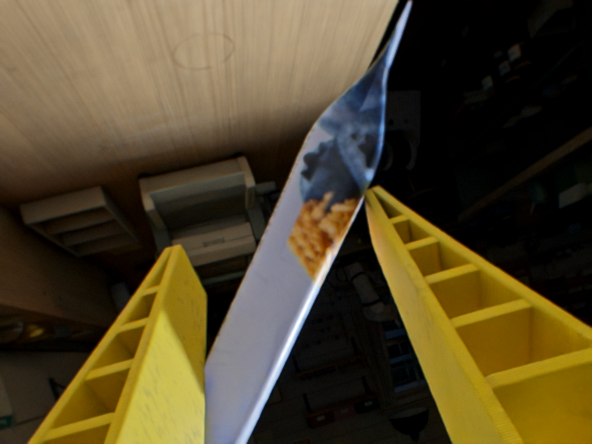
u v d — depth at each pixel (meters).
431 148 3.951
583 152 1.799
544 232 4.192
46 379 1.099
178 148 0.836
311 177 0.105
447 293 0.081
